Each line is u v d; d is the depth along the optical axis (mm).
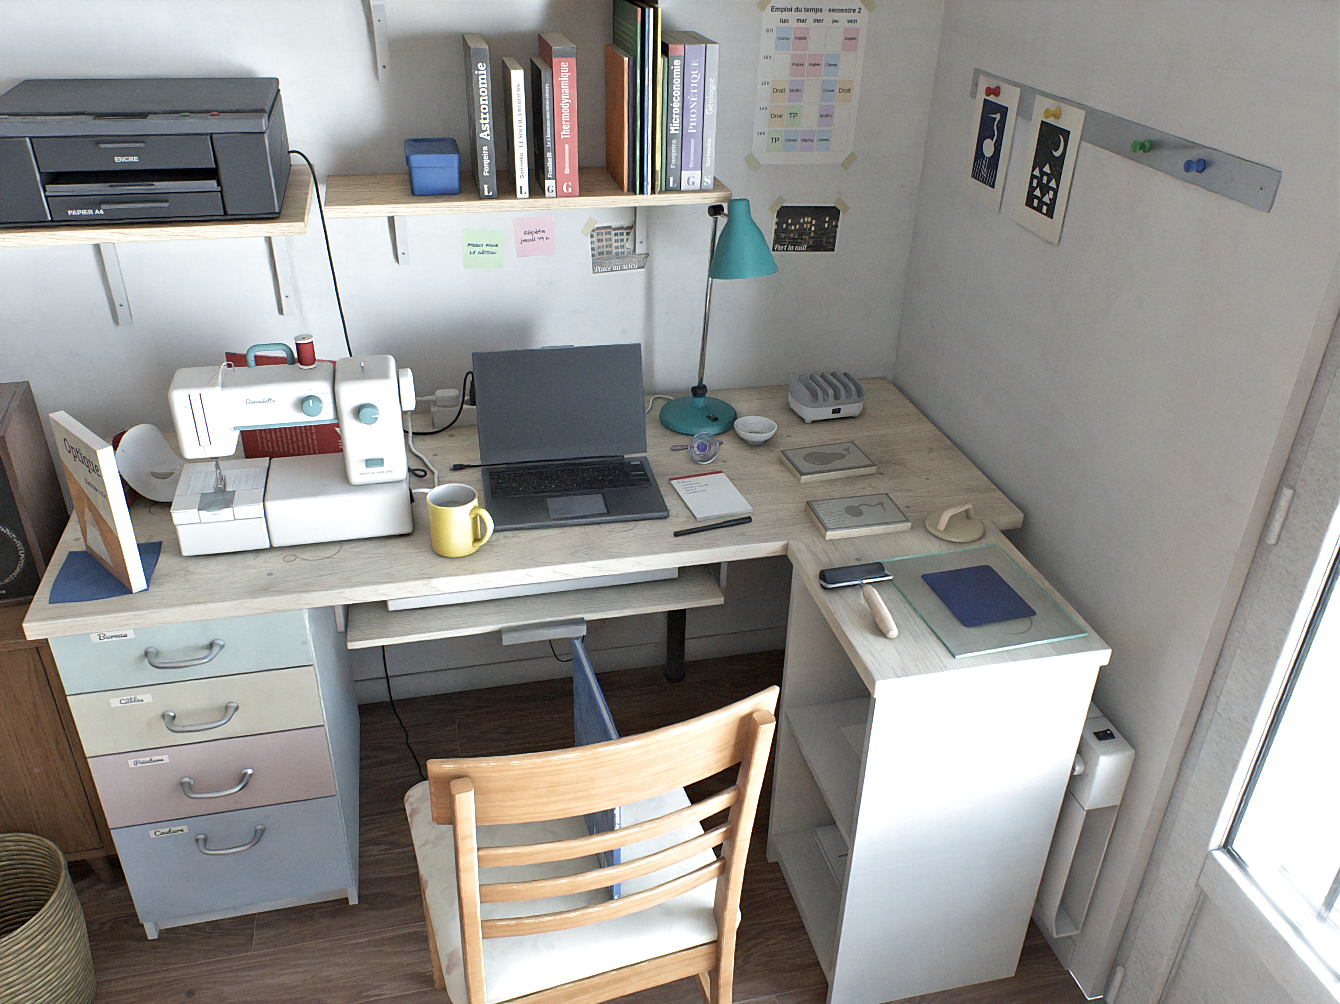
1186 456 1557
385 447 1753
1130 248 1632
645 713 2578
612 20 1974
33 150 1547
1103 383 1727
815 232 2266
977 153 2023
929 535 1867
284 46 1874
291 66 1892
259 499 1739
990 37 1951
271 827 1927
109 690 1718
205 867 1937
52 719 1861
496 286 2167
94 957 1980
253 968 1966
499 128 2021
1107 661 1614
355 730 2399
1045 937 2056
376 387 1701
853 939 1823
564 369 2011
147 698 1738
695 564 1825
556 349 2003
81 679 1695
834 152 2190
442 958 1465
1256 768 1527
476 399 1989
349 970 1966
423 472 2020
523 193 1881
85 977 1854
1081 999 1950
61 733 1879
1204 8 1441
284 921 2054
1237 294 1431
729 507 1921
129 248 1977
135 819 1850
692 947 1516
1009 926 1907
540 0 1931
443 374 2232
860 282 2348
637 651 2697
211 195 1625
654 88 1855
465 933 1307
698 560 1821
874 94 2152
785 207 2224
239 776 1856
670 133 1899
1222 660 1565
